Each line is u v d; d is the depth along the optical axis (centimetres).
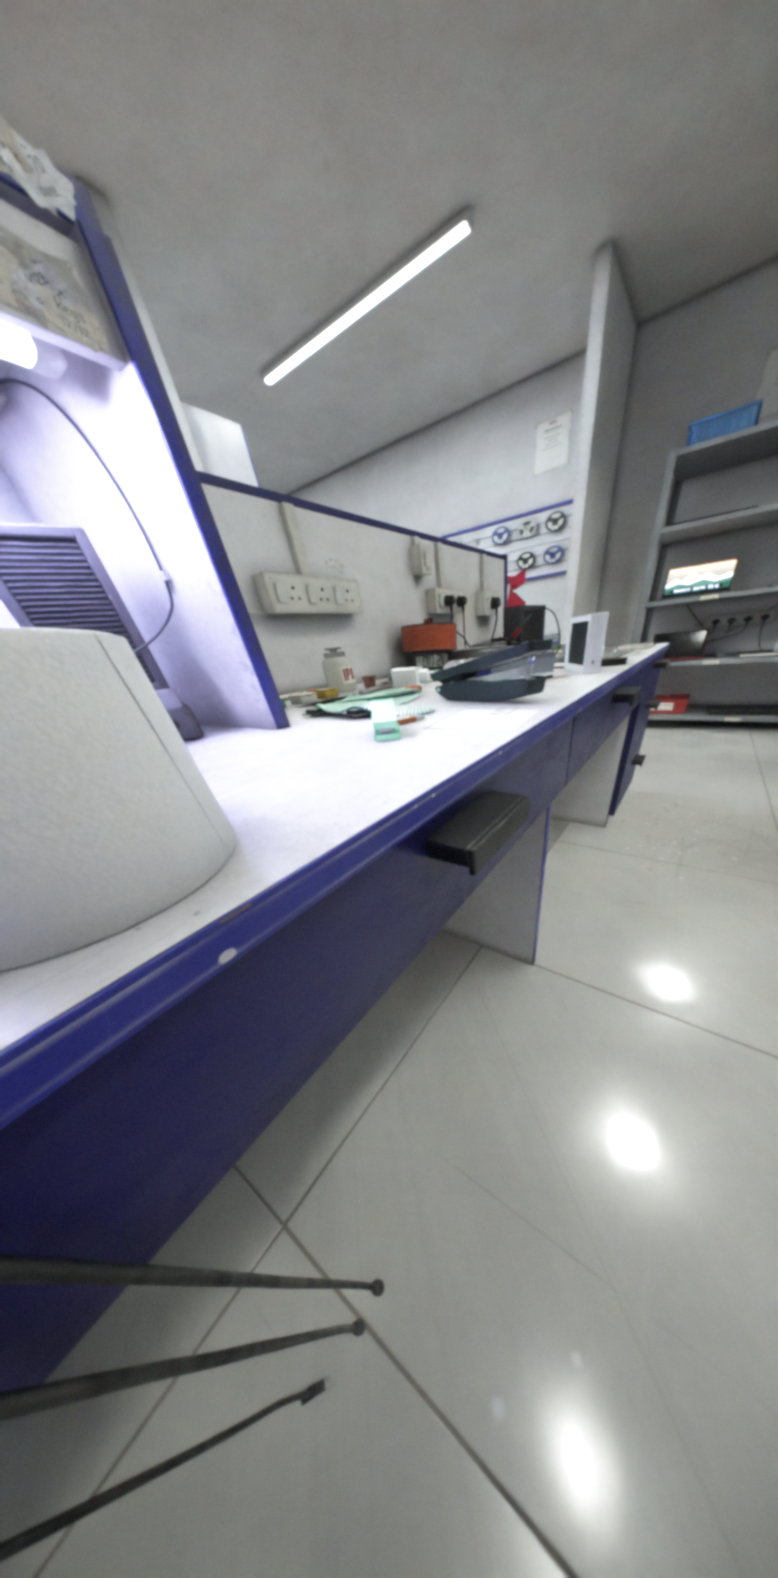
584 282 161.4
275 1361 39.1
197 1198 15.2
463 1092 60.6
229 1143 15.9
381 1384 37.3
